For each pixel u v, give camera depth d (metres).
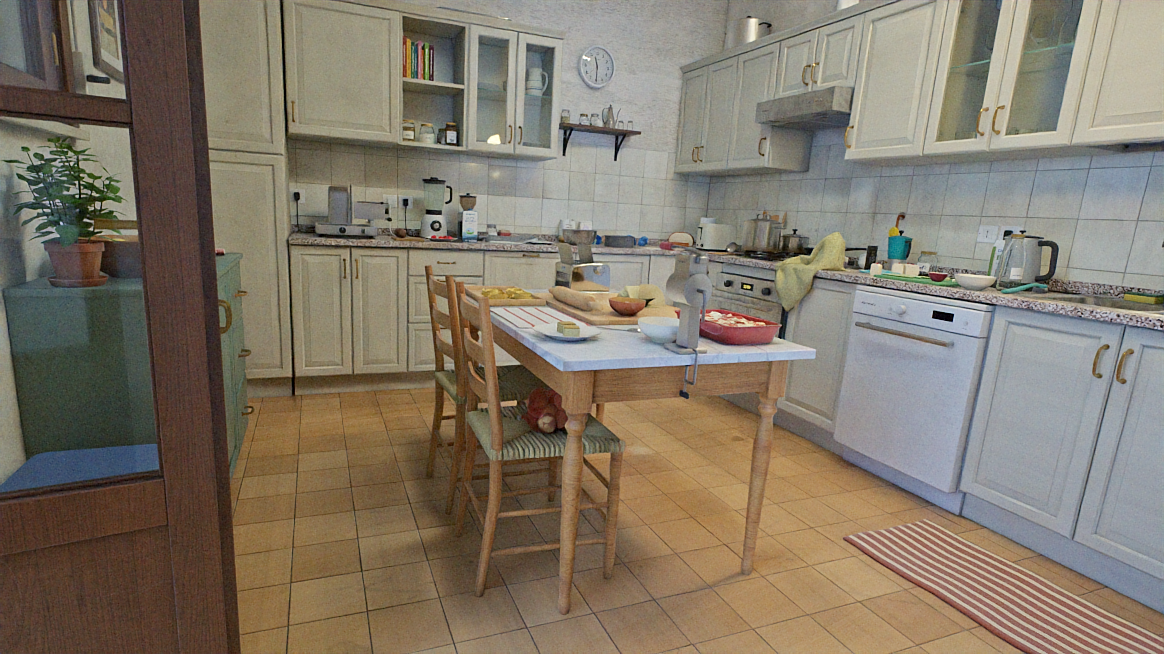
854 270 3.127
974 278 2.336
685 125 4.492
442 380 2.348
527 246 3.716
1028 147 2.349
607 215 4.526
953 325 2.354
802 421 3.245
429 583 1.820
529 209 4.292
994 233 2.791
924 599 1.878
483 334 1.604
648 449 2.966
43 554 0.971
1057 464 2.077
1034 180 2.640
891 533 2.255
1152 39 1.992
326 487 2.390
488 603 1.743
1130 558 1.893
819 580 1.948
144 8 0.890
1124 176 2.345
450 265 3.589
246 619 1.622
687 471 2.733
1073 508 2.033
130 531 1.029
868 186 3.427
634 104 4.420
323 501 2.277
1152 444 1.837
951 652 1.647
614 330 1.886
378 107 3.479
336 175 3.780
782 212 4.063
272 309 3.288
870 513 2.428
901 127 2.848
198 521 1.071
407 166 3.926
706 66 4.232
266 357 3.326
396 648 1.547
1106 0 2.102
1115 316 1.890
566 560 1.670
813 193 3.806
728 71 4.017
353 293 3.417
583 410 1.575
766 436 1.844
